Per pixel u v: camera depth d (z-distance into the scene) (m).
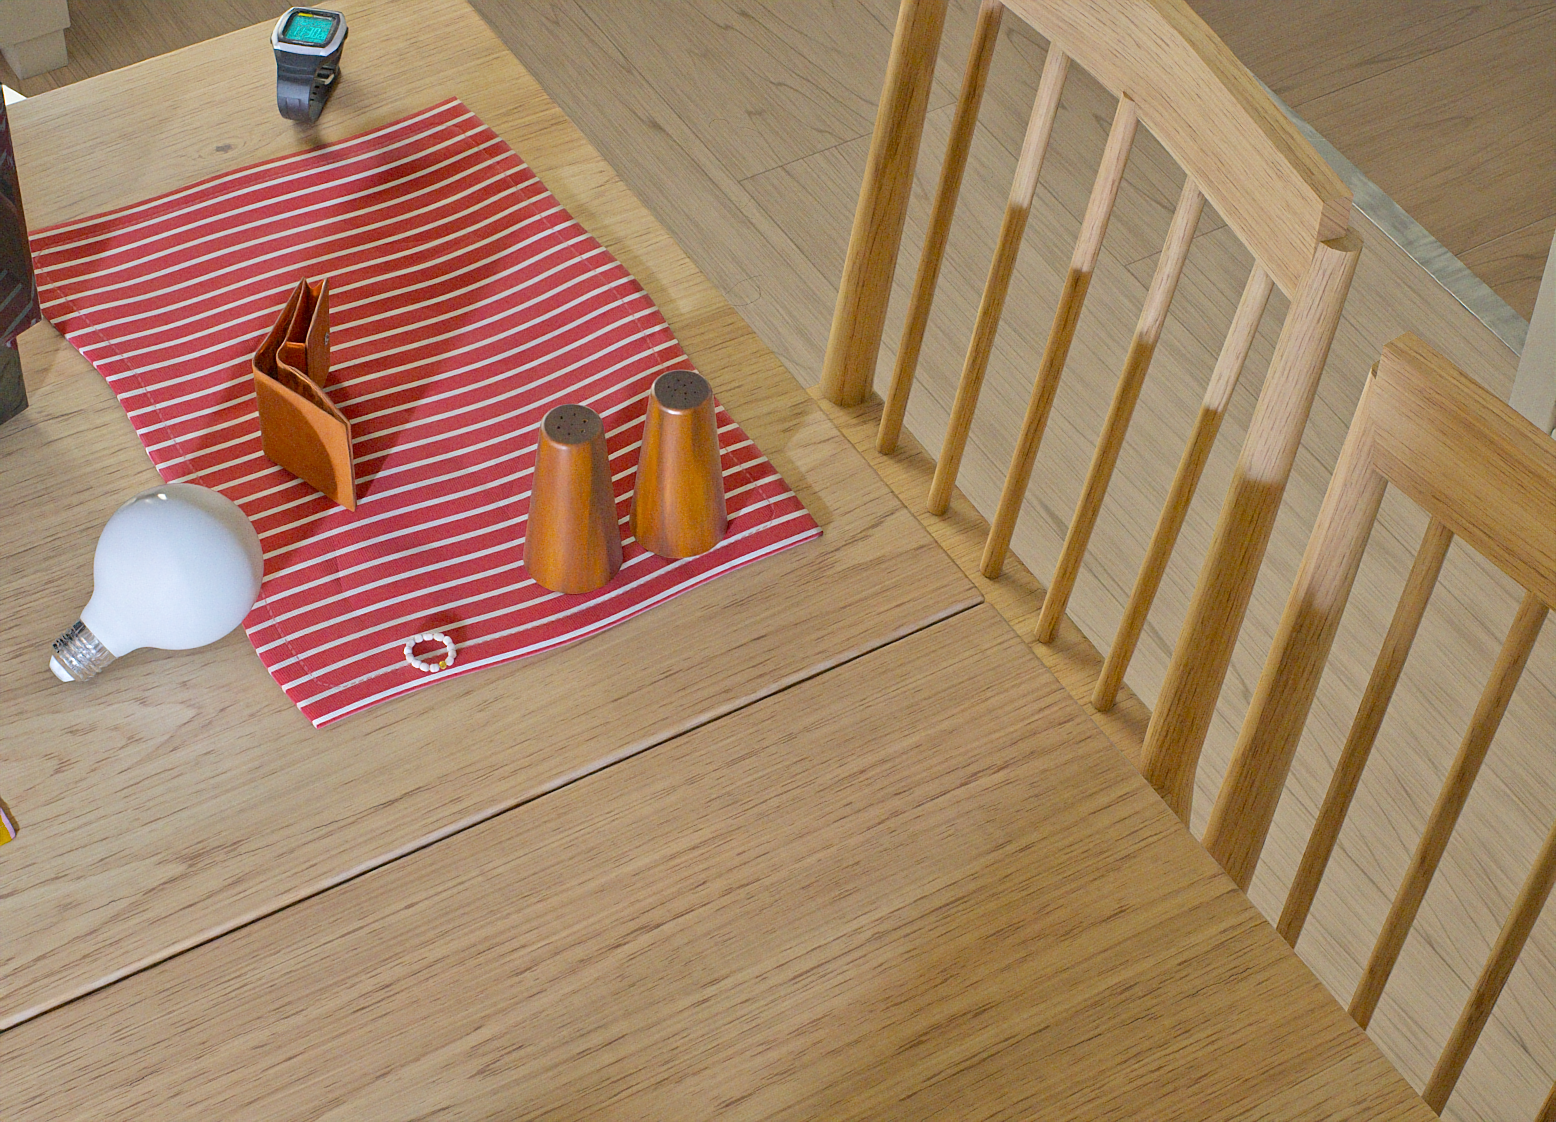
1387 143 3.063
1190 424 2.789
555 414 1.554
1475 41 3.177
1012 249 1.933
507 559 1.620
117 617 1.535
